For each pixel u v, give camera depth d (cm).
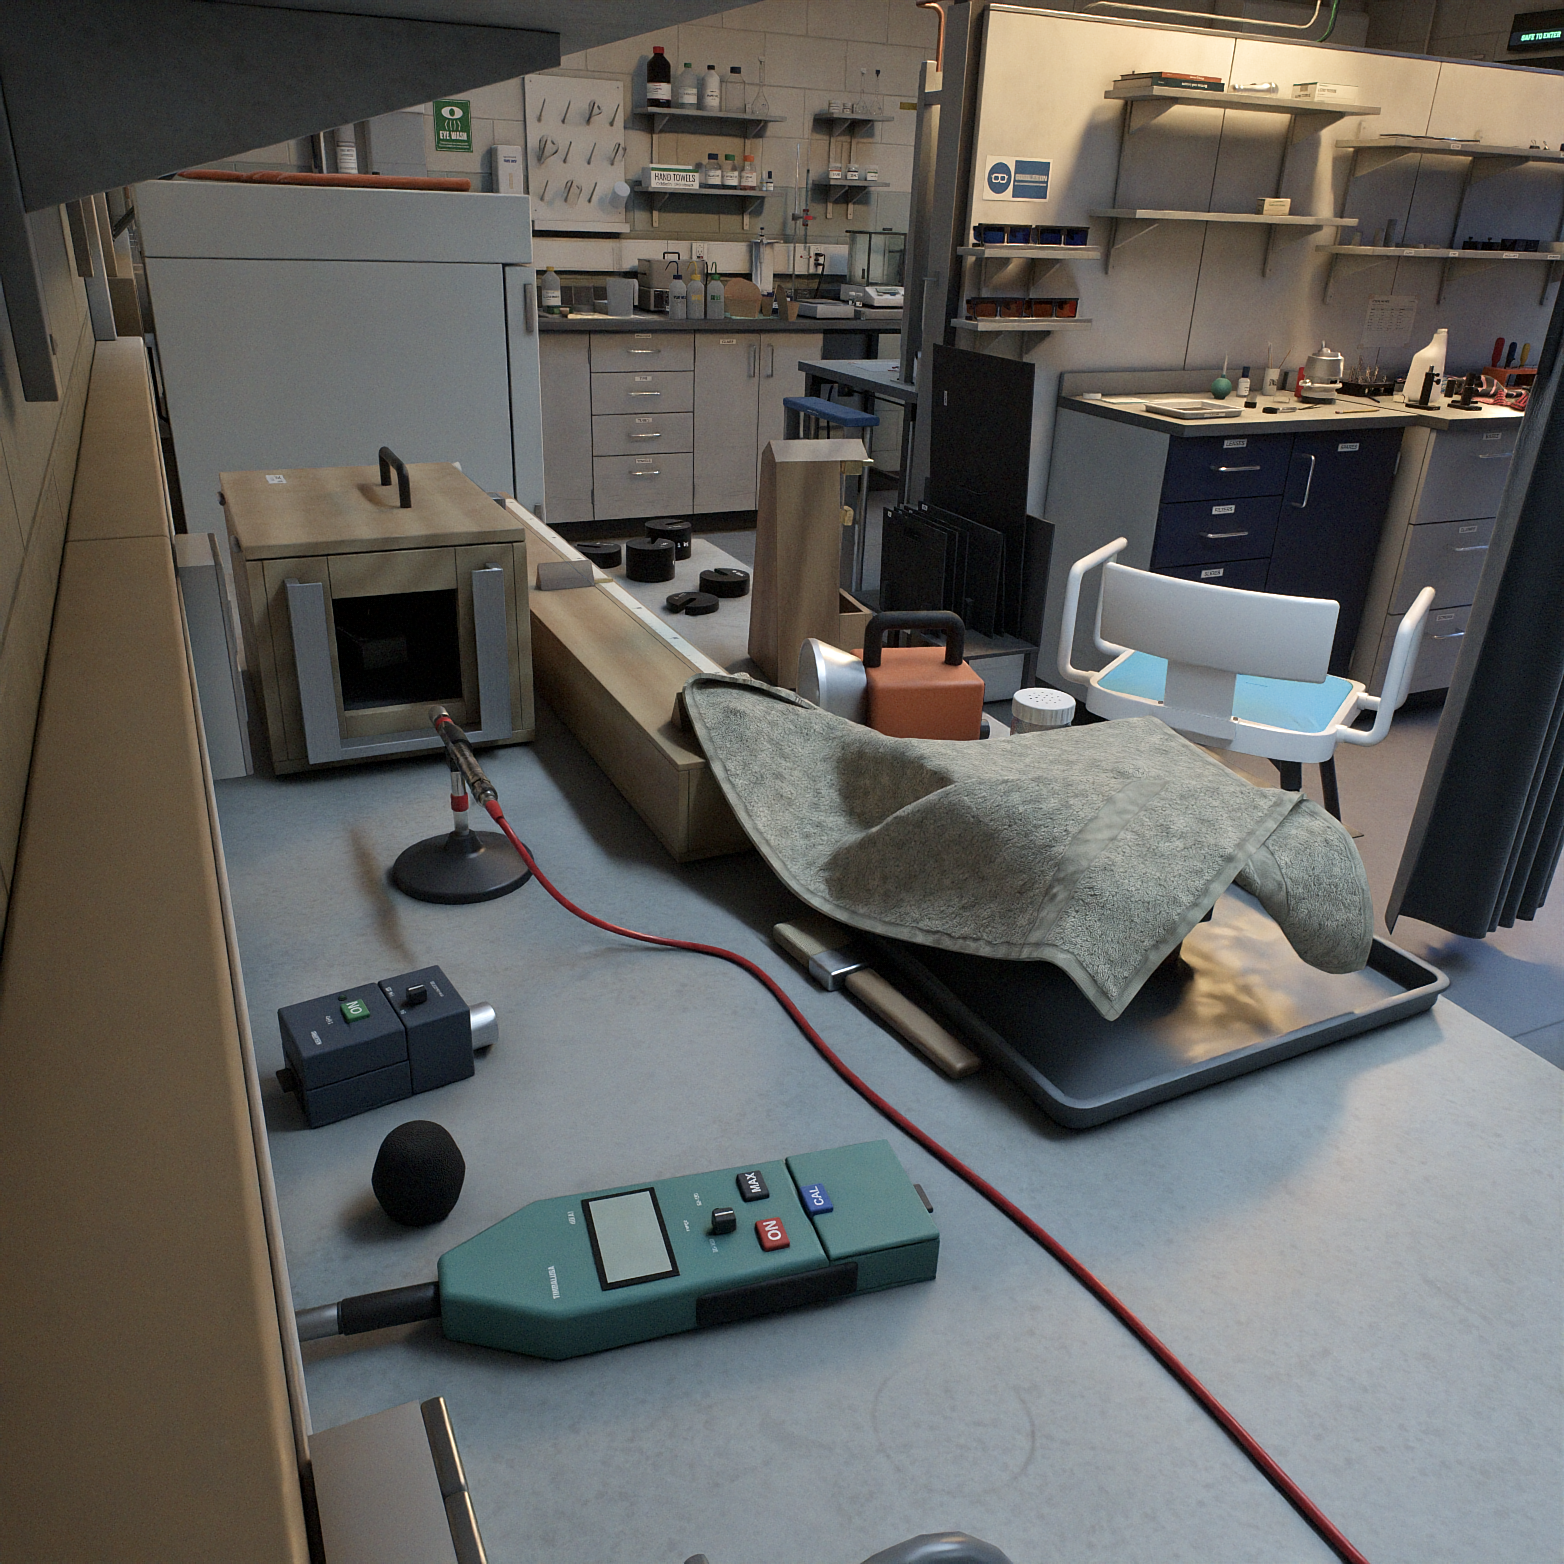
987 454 309.2
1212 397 359.2
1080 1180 65.6
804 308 562.2
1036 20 308.2
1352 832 78.0
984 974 82.2
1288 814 77.7
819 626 128.7
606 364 518.8
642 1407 52.3
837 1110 70.0
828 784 92.4
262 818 99.7
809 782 92.7
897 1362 54.8
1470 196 387.4
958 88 308.7
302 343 193.2
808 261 601.2
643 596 159.1
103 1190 22.9
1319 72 347.7
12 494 46.3
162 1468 18.0
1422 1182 66.4
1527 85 380.1
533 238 546.6
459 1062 70.6
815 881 86.1
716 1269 55.5
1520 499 214.8
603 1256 55.8
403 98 51.5
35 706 43.3
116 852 34.4
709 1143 67.1
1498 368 403.8
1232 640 234.8
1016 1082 72.1
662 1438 51.0
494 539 105.9
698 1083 71.7
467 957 82.6
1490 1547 48.1
